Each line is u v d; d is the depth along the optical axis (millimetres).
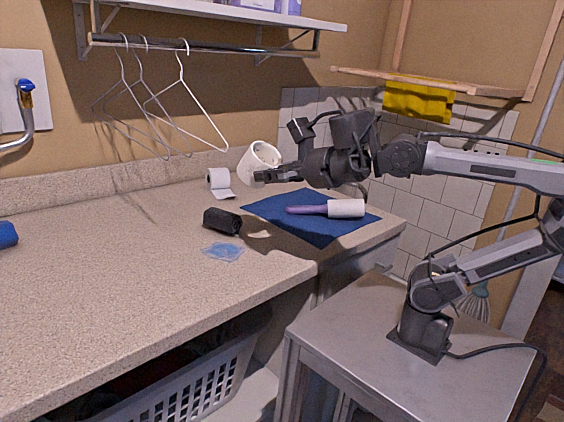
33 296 693
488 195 1629
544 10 1364
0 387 520
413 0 1670
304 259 900
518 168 568
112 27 985
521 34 1427
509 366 713
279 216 1101
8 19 837
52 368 556
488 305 1675
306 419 1196
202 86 1225
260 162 767
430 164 605
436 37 1638
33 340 600
